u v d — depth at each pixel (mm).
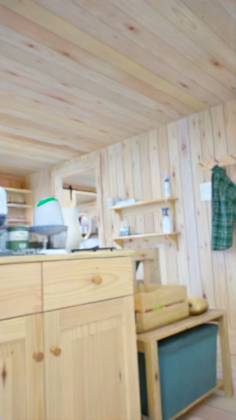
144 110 3228
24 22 1939
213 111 3234
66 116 3269
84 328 1125
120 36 2110
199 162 3201
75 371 1069
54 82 2621
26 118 3266
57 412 1001
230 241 2917
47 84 2646
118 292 1257
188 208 3368
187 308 1686
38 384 967
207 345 1706
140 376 1493
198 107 3227
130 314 1289
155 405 1328
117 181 4087
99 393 1129
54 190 4966
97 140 4004
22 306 962
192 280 3290
